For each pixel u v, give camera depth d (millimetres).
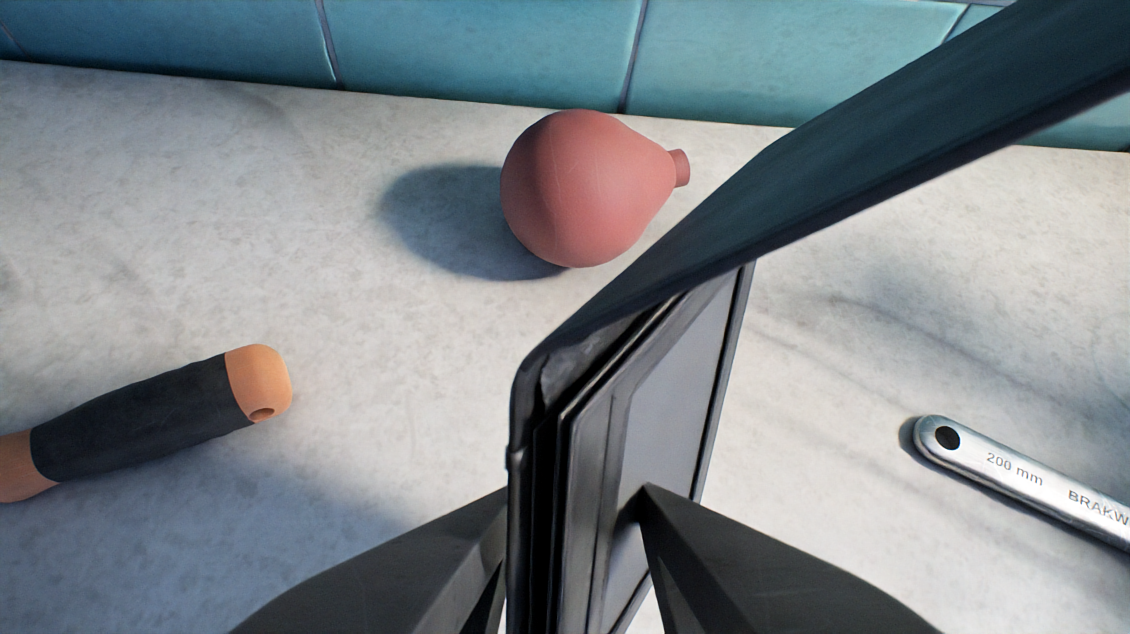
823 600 80
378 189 324
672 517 114
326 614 78
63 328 274
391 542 101
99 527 241
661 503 122
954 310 328
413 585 86
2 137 314
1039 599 266
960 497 282
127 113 329
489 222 322
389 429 269
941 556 270
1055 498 278
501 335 294
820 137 100
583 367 98
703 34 336
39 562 234
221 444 259
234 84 345
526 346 293
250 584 238
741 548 98
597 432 96
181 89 340
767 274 326
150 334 277
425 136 343
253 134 331
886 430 293
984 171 375
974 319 326
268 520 248
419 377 281
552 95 370
